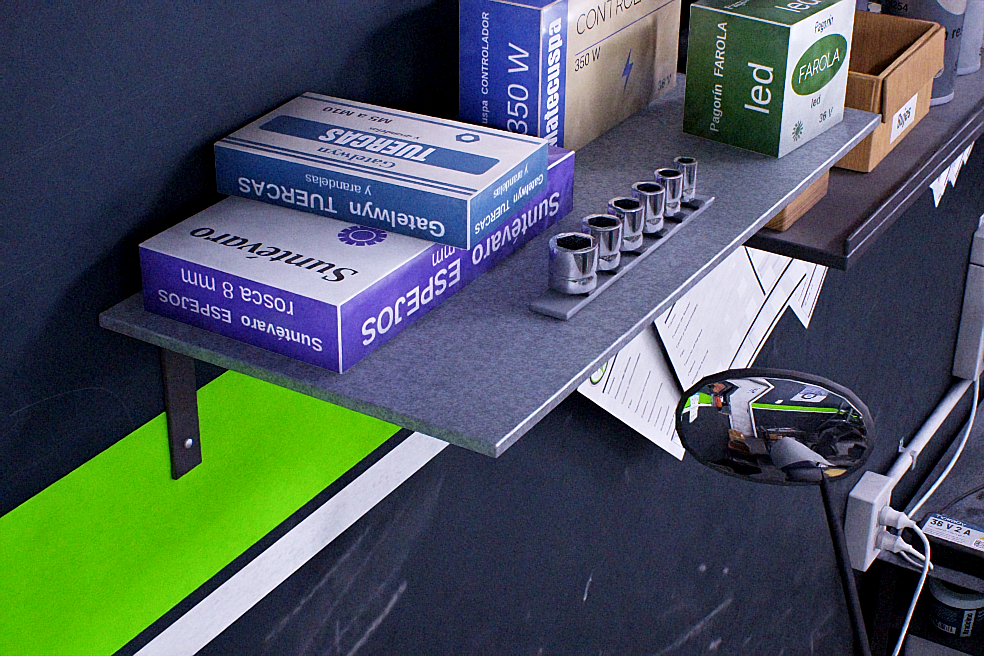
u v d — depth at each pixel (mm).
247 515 1092
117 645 1008
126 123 901
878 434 2424
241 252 894
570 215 1039
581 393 1496
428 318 918
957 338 2692
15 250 854
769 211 1050
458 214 891
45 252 873
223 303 885
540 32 1047
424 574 1325
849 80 1242
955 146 1316
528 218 995
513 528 1445
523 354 884
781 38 1088
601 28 1115
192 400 1005
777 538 2123
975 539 2488
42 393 898
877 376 2339
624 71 1161
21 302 867
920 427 2635
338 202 925
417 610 1331
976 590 2451
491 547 1417
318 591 1193
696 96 1143
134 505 989
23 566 919
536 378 862
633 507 1673
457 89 1184
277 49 997
